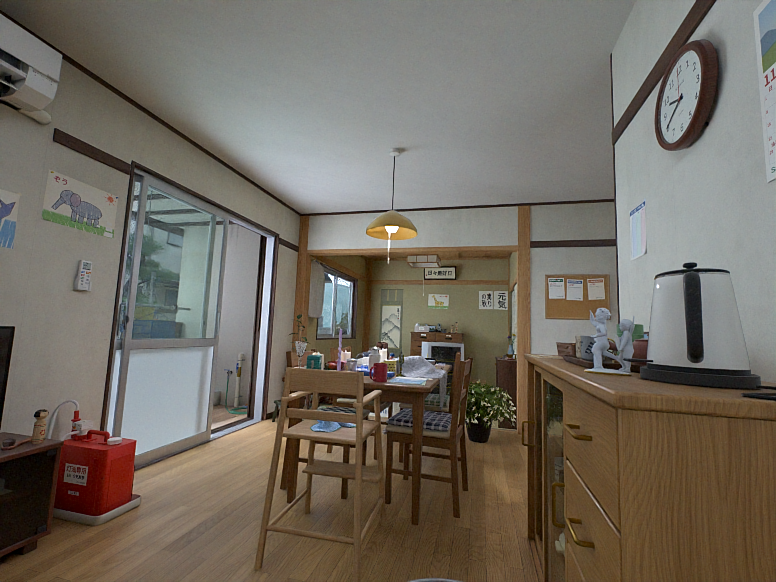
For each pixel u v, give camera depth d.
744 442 0.515
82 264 2.046
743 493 0.509
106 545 1.594
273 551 1.596
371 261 7.240
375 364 2.021
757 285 0.841
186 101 2.337
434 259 5.343
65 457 1.863
